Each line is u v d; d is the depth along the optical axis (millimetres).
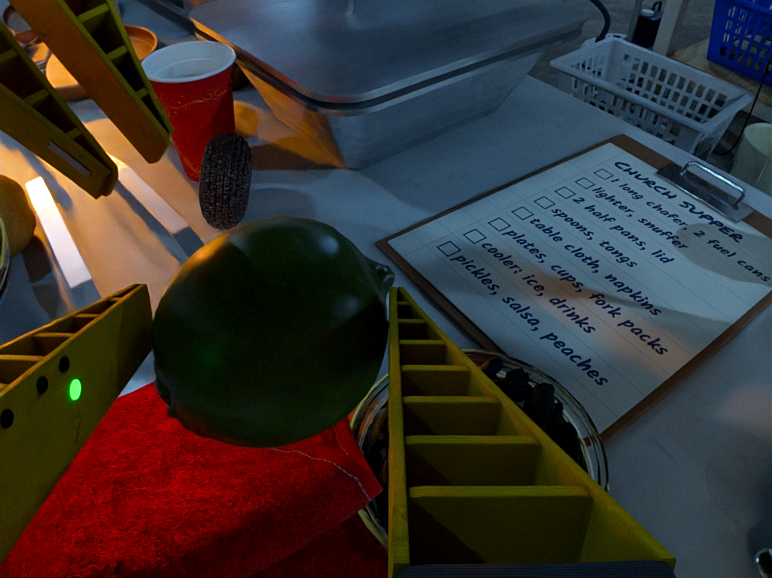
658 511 304
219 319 136
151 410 292
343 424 284
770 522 296
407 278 435
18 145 578
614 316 400
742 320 399
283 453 262
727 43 1937
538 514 74
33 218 457
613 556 69
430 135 565
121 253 455
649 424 344
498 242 456
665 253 448
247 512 222
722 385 364
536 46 507
